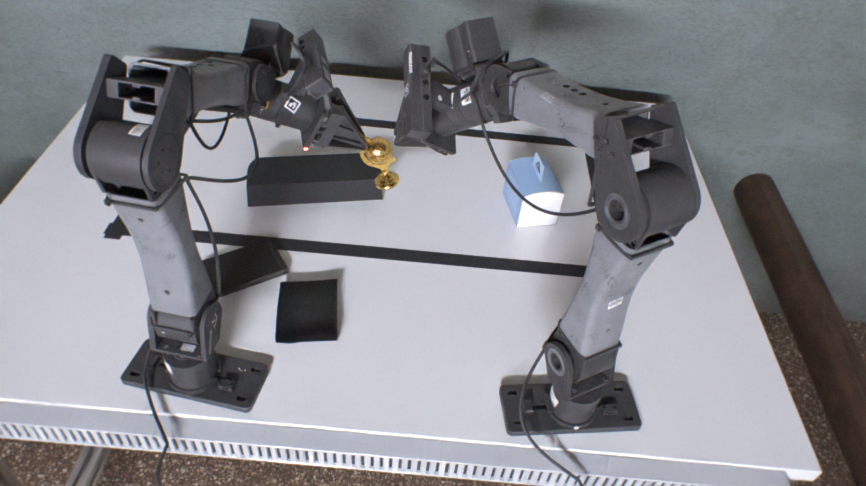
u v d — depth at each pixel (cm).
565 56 160.5
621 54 158.9
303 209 115.9
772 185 176.7
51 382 87.2
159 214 65.9
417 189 122.1
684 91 164.5
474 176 126.2
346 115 96.2
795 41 153.1
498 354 95.5
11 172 203.0
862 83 159.1
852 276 204.9
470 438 85.3
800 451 87.2
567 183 126.5
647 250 64.9
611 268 67.3
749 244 199.0
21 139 193.3
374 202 118.5
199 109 69.8
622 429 87.1
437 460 83.0
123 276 101.6
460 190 122.7
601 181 63.1
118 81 62.6
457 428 86.2
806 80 159.7
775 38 152.9
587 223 118.3
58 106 183.7
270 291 101.4
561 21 154.3
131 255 105.0
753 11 148.9
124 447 85.7
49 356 90.1
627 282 70.9
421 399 89.1
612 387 91.4
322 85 86.9
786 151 174.5
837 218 189.1
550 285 106.4
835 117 166.2
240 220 112.7
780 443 87.8
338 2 155.5
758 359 98.1
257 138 130.5
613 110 62.5
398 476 168.9
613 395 90.4
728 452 86.3
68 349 91.1
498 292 104.5
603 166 62.2
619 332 77.6
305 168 116.4
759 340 100.8
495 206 120.0
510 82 75.1
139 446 85.6
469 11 154.4
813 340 140.7
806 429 187.4
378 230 113.2
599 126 61.1
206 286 79.4
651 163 66.2
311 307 96.9
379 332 97.0
